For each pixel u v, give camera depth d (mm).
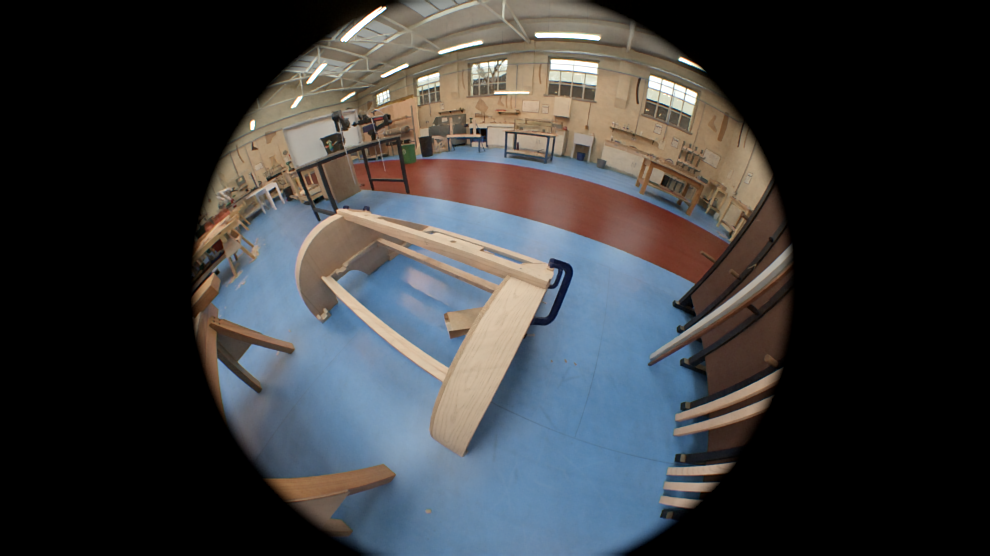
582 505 401
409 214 1928
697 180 2167
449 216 1861
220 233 896
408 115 4411
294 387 643
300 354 783
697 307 840
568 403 720
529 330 990
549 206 2094
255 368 635
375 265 1289
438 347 912
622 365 825
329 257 926
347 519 285
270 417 482
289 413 540
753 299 312
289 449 415
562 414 688
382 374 788
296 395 618
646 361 824
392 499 406
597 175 3669
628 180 3872
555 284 671
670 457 452
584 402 717
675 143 3262
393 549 240
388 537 277
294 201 3196
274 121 3518
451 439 418
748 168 1638
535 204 2112
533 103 4609
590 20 1570
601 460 526
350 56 2984
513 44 3245
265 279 1216
